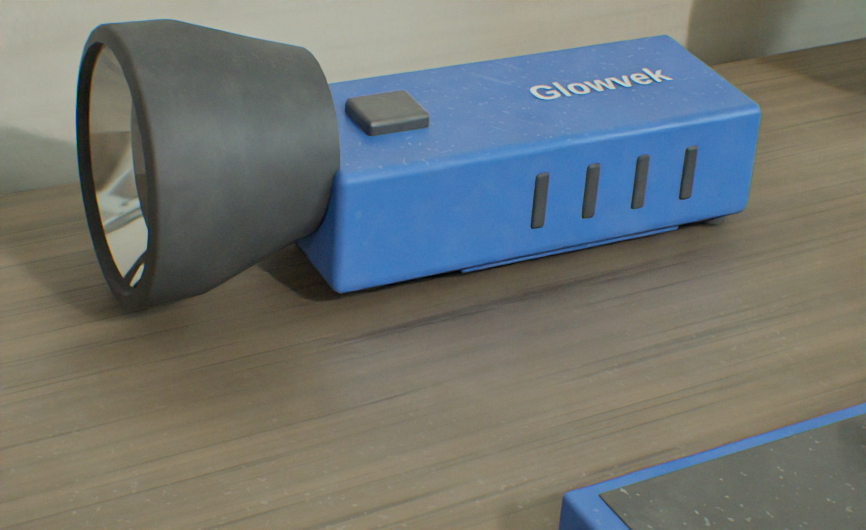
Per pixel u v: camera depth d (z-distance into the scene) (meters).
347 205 0.402
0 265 0.416
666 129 0.439
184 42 0.386
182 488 0.357
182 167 0.376
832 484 0.357
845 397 0.407
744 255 0.455
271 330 0.406
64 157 0.473
